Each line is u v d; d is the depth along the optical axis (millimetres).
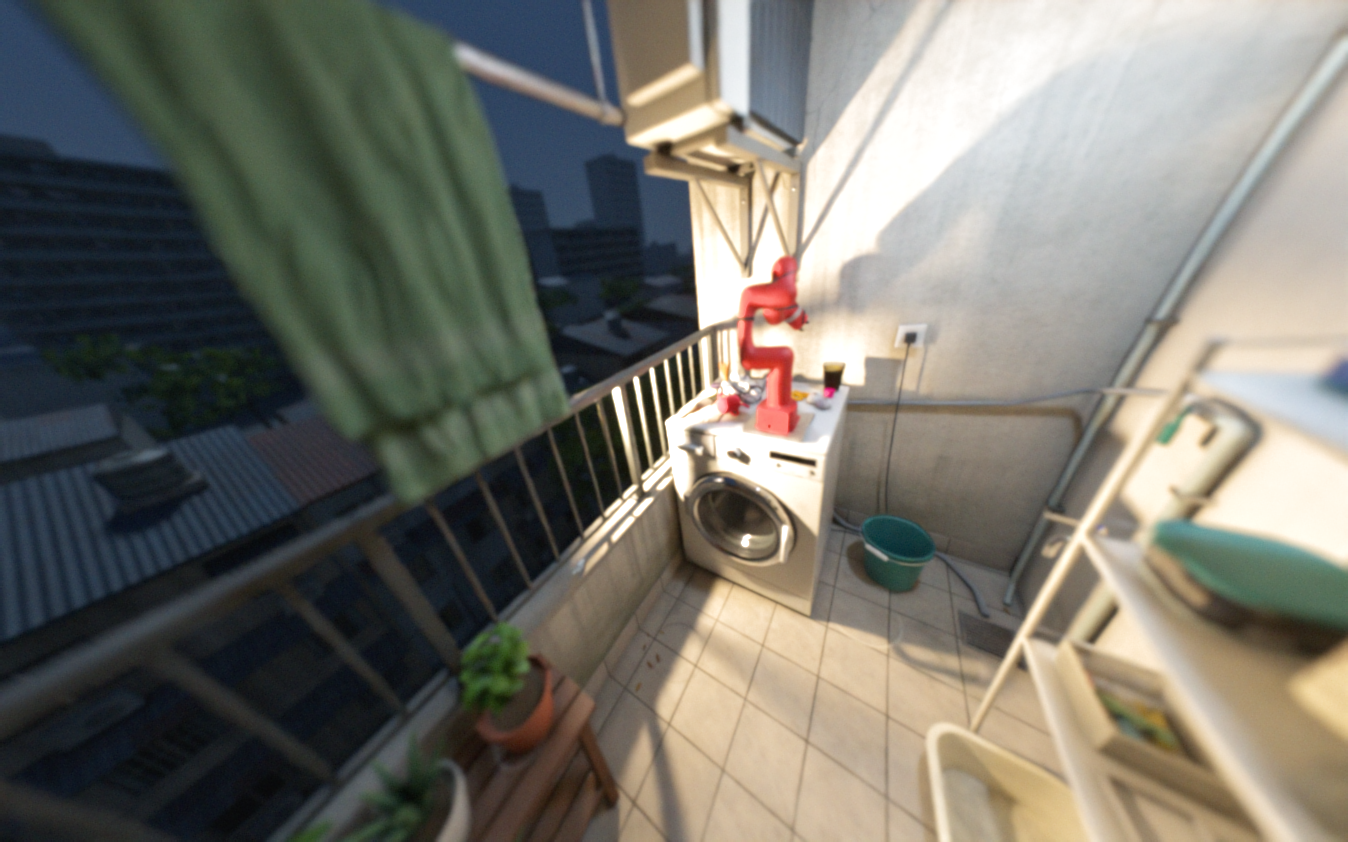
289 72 345
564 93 592
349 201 387
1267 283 726
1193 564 520
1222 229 815
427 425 498
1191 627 524
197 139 310
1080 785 622
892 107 1059
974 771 959
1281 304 696
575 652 1118
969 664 1185
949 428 1337
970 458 1344
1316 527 591
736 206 1414
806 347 1503
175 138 303
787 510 1200
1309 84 727
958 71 969
